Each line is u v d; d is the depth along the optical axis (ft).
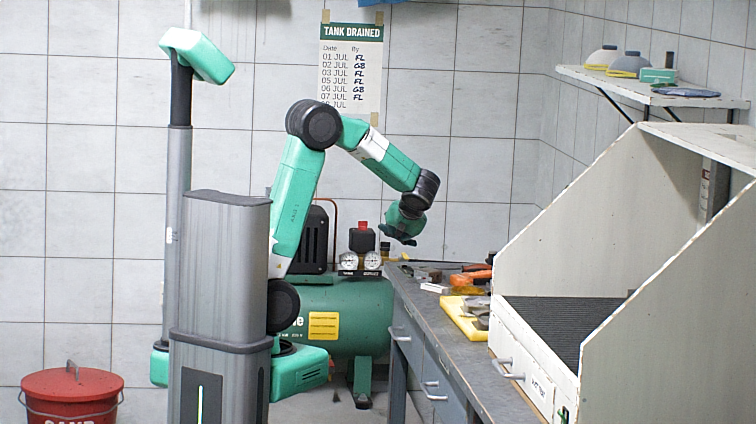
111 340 15.209
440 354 9.868
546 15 15.194
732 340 7.706
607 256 9.712
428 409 15.761
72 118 14.777
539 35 15.221
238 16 14.809
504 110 15.310
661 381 7.695
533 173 15.462
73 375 14.313
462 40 15.131
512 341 9.057
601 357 7.632
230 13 14.794
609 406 7.683
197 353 10.254
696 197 9.719
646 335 7.642
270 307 10.593
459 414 9.562
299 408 14.271
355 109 15.113
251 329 10.150
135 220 15.029
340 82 15.047
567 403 7.857
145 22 14.705
